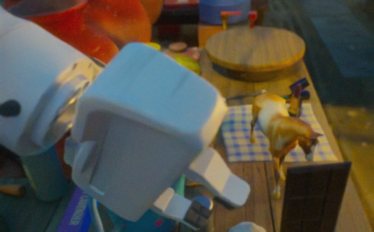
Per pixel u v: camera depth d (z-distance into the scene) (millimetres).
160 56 208
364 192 1663
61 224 767
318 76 2572
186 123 189
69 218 779
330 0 3943
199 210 308
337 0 3929
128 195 297
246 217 576
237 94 889
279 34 980
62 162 1051
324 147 703
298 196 436
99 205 616
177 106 192
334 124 2100
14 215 876
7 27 247
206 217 307
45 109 246
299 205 444
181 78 203
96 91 191
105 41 963
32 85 235
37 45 248
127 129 220
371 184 1701
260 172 658
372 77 2523
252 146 718
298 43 924
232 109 826
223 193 242
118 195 309
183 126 188
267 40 952
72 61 253
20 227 844
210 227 534
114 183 292
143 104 189
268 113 598
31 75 236
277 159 577
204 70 1006
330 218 461
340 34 3166
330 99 2323
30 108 234
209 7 1524
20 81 234
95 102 193
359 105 2247
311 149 514
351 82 2483
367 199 1628
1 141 254
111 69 202
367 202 1614
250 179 644
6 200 919
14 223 855
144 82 196
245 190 248
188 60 931
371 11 3492
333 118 2151
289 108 746
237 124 777
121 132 226
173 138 195
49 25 854
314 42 3060
